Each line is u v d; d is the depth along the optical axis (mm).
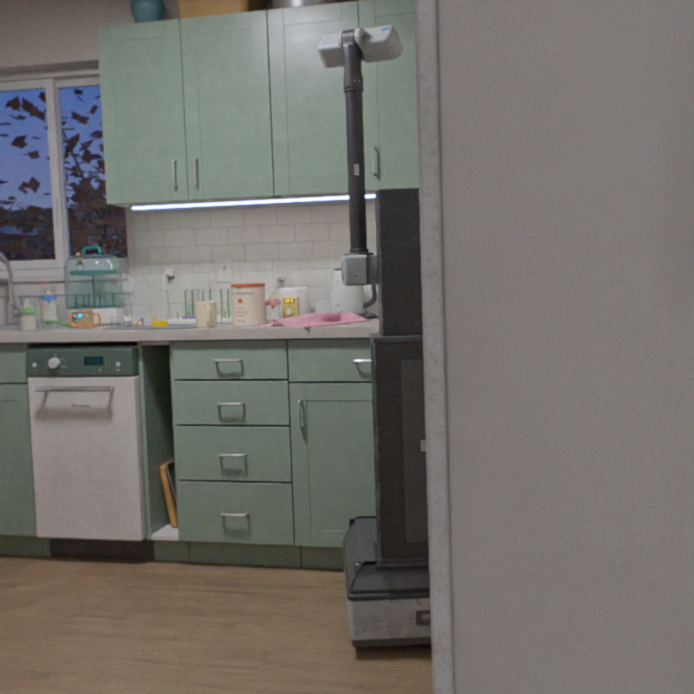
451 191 722
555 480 722
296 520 3462
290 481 3457
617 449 709
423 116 710
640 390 701
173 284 4117
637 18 680
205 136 3692
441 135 720
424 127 711
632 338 699
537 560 730
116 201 3803
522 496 729
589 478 715
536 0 695
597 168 695
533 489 726
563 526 723
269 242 3998
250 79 3629
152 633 2956
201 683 2586
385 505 2663
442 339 722
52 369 3625
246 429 3482
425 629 2697
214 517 3542
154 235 4121
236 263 4041
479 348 727
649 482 705
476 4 706
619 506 712
